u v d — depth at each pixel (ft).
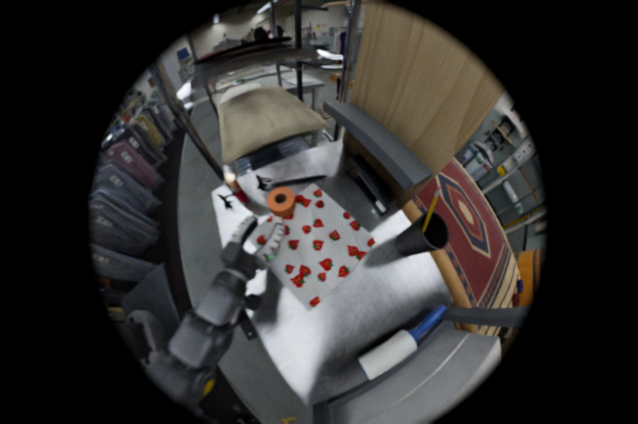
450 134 0.472
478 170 4.555
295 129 1.408
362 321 0.787
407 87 0.518
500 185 3.904
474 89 0.239
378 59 0.522
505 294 1.054
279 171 1.205
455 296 1.008
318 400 0.548
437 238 0.765
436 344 0.716
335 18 5.983
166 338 0.601
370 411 0.439
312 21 7.741
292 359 0.678
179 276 3.405
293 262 0.920
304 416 1.973
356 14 0.374
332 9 5.104
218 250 3.842
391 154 0.708
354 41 0.600
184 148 5.769
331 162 1.262
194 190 4.656
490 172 4.170
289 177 1.182
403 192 0.973
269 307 0.806
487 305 1.035
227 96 2.232
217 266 3.659
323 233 1.001
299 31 1.237
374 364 0.554
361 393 0.644
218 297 0.428
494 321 0.380
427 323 0.668
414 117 0.601
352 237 0.996
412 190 0.886
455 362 0.440
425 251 0.731
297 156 1.281
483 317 0.471
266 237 0.976
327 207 1.079
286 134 1.402
